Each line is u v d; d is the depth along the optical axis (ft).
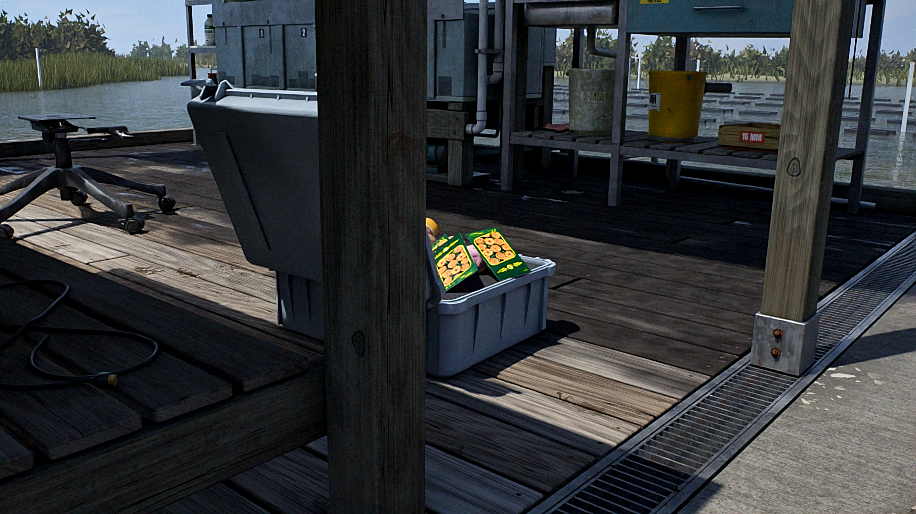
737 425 4.435
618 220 10.004
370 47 2.573
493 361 5.308
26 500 2.241
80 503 2.371
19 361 2.903
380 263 2.770
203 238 8.729
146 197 11.181
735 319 6.229
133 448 2.479
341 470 3.076
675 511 3.588
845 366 5.282
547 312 6.346
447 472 3.878
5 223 9.373
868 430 4.356
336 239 2.844
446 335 4.893
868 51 10.187
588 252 8.329
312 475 3.830
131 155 15.800
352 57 2.624
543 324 5.794
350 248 2.803
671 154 10.280
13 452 2.237
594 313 6.335
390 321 2.861
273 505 3.567
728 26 9.442
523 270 5.401
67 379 2.730
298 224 4.908
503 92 11.832
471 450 4.099
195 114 4.919
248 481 3.764
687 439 4.262
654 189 12.442
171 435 2.578
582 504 3.661
